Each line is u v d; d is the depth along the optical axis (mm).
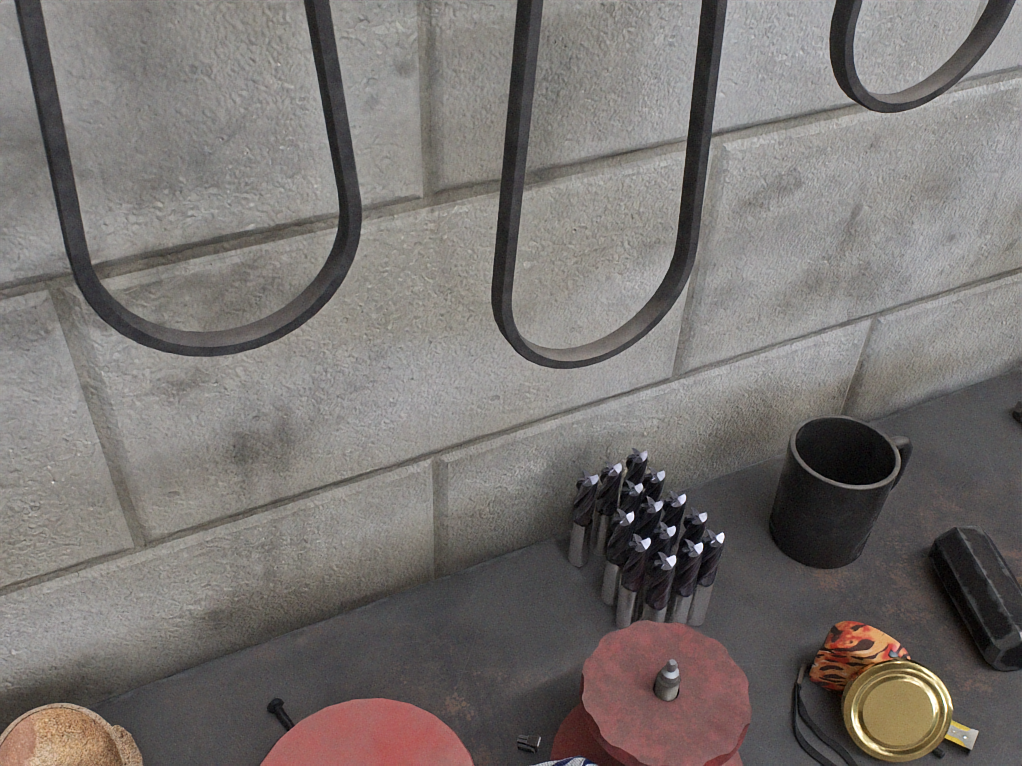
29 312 505
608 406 763
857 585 781
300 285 568
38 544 596
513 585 771
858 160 718
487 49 530
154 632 687
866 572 791
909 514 840
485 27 522
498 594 764
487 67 536
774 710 696
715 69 506
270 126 502
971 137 760
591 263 660
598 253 657
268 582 708
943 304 886
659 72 590
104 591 643
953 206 803
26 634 635
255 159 509
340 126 432
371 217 565
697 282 724
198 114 482
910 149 736
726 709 579
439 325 633
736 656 728
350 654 720
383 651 722
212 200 512
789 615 757
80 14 432
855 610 763
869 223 768
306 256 558
